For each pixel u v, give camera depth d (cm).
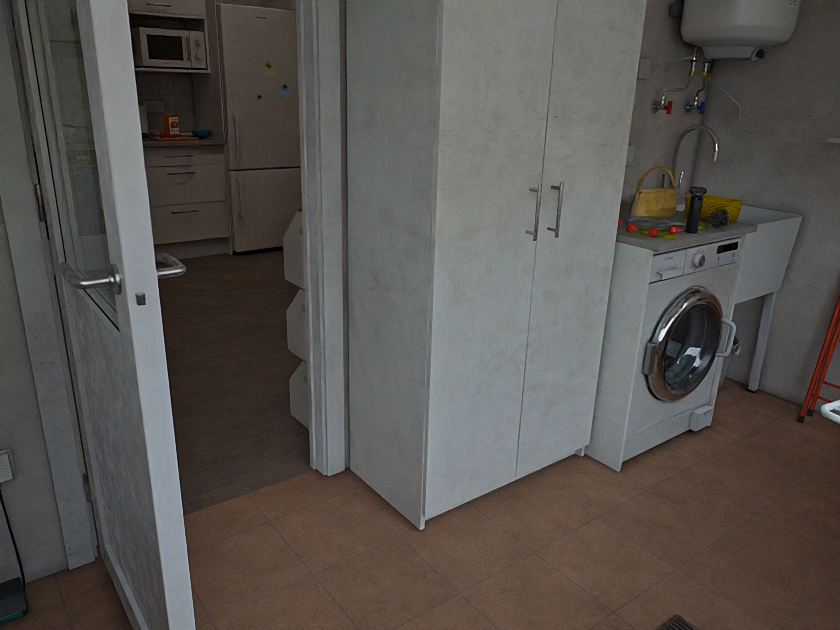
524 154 189.0
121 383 129.4
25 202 157.0
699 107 303.5
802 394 303.7
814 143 280.8
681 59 279.6
